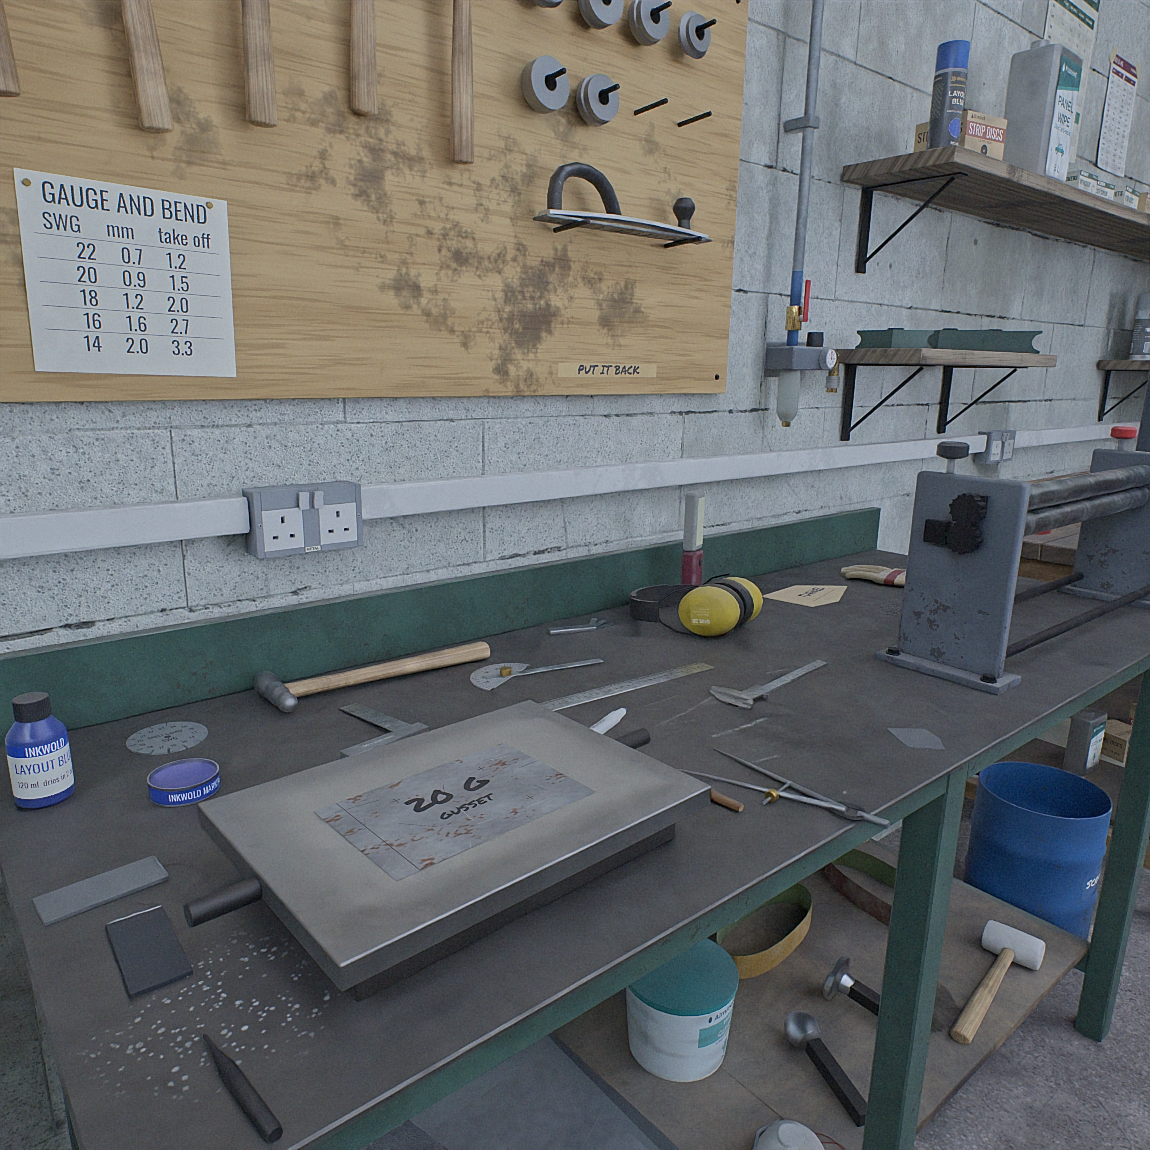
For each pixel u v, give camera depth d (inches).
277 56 38.90
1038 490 47.95
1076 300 100.82
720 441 65.10
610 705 42.03
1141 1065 65.17
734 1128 50.24
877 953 65.50
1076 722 94.16
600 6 47.61
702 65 55.28
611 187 50.27
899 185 68.22
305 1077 19.92
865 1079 53.85
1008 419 95.61
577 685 44.59
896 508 83.87
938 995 61.19
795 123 61.79
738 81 57.61
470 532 51.99
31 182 33.98
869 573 66.80
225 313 39.62
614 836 26.56
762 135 61.37
